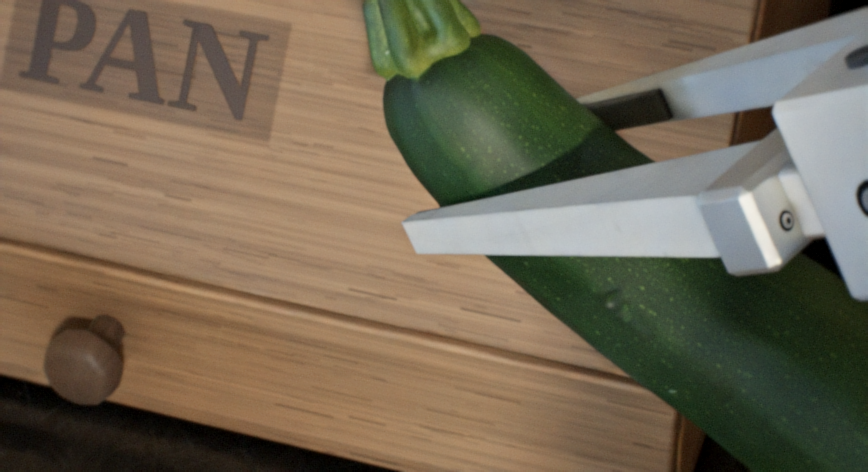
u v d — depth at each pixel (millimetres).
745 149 382
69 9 746
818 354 470
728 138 692
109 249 743
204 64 734
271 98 728
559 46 705
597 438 719
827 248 883
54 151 748
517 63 447
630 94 468
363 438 754
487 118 440
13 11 751
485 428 732
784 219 360
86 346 735
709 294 460
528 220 416
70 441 790
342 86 722
